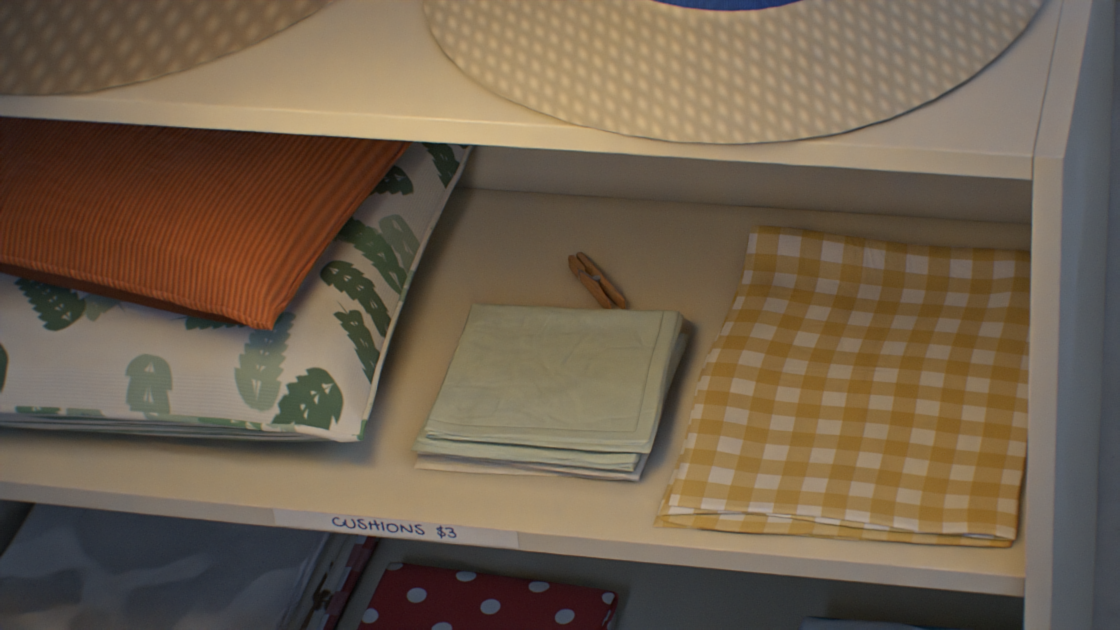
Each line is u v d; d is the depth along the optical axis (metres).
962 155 1.620
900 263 2.067
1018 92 1.664
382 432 1.979
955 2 1.733
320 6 1.803
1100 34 1.851
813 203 2.153
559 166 2.187
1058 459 1.761
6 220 1.928
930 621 2.223
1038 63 1.688
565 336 2.011
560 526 1.883
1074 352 1.835
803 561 1.841
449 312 2.087
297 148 1.968
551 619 2.213
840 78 1.674
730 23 1.715
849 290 2.059
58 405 1.951
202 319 1.948
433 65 1.739
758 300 2.054
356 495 1.926
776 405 1.958
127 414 1.941
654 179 2.174
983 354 1.985
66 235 1.914
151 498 1.944
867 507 1.861
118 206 1.914
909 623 2.223
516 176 2.202
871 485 1.881
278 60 1.759
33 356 1.953
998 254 2.062
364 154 2.002
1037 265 1.653
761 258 2.088
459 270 2.129
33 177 1.942
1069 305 1.751
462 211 2.192
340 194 1.972
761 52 1.693
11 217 1.928
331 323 1.951
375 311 1.990
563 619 2.211
